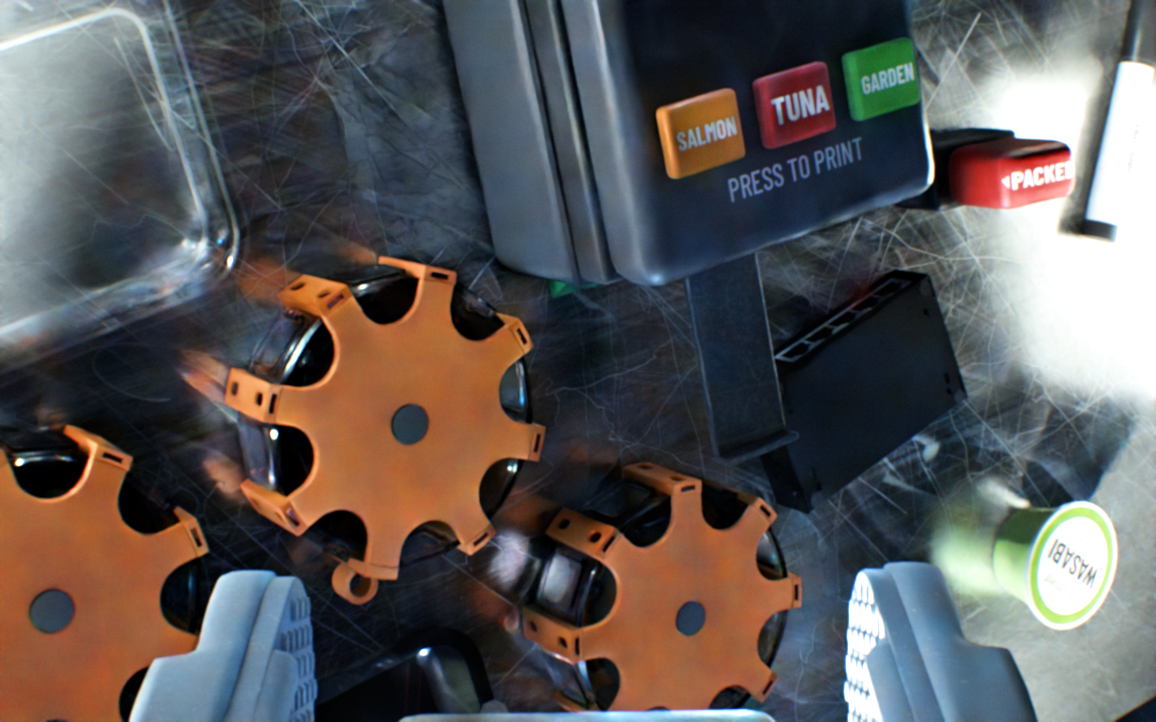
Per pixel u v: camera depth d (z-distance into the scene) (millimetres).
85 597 574
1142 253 879
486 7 620
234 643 208
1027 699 195
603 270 608
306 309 618
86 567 573
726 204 594
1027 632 871
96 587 576
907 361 771
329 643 669
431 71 659
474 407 643
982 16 801
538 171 624
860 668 225
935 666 201
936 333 778
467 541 649
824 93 600
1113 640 907
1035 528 829
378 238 657
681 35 575
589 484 721
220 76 616
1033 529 829
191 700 196
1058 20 827
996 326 831
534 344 699
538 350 700
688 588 705
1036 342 847
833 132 614
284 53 628
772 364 685
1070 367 862
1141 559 910
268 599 219
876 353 761
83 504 570
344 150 645
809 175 611
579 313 708
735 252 601
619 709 695
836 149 616
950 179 756
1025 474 855
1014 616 865
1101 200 841
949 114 798
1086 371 868
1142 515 906
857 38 614
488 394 645
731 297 671
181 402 625
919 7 780
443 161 667
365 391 619
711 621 714
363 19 642
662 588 698
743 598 721
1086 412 872
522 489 705
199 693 197
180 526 589
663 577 698
